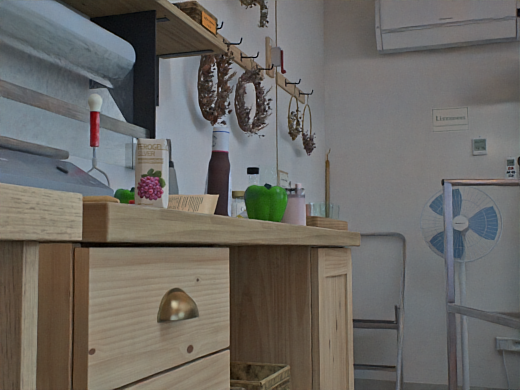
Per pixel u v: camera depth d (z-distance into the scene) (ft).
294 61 13.252
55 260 2.505
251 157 10.714
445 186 10.392
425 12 14.297
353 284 15.078
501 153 14.247
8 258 2.000
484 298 14.167
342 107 15.431
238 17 10.340
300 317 5.681
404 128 14.940
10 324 1.982
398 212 14.860
